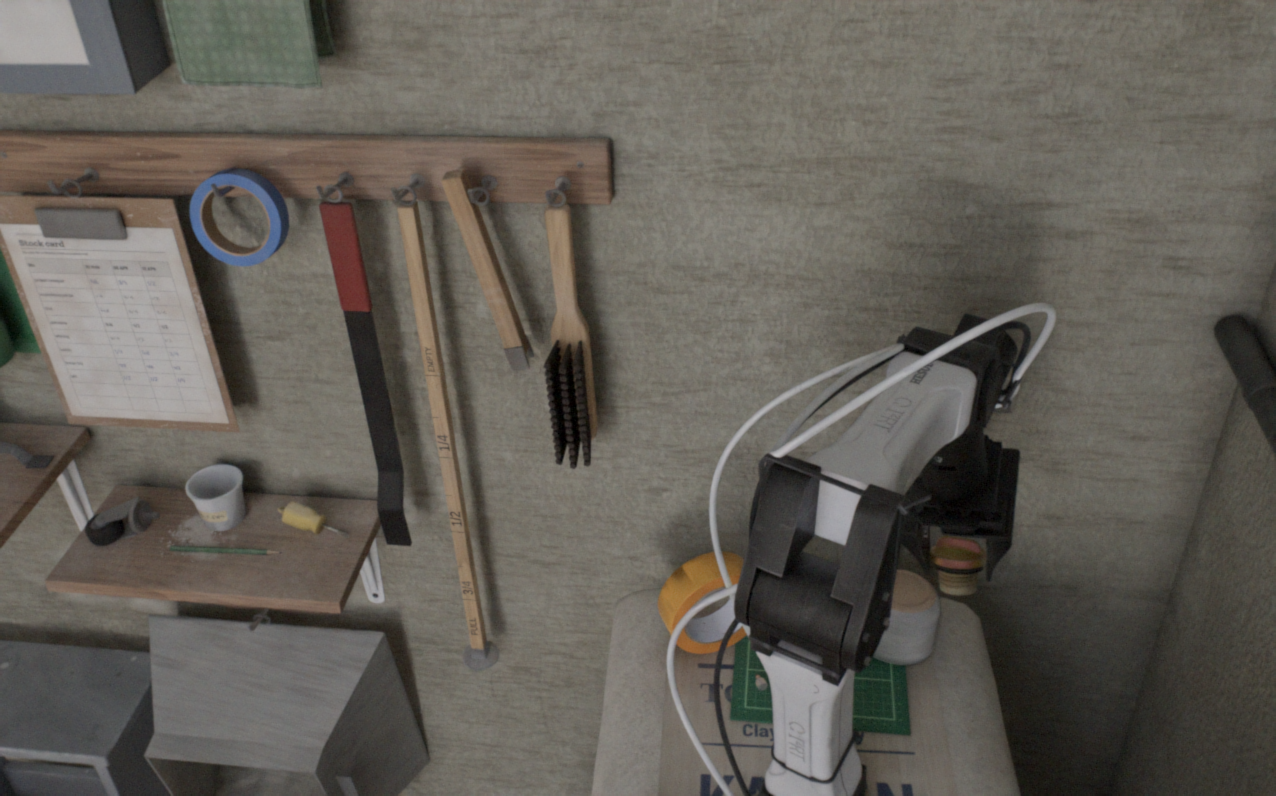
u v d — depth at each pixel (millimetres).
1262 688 1182
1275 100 1104
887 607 796
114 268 1338
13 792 1983
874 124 1174
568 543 1570
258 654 1650
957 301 1276
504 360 1410
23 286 1372
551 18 1160
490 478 1523
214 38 1139
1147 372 1292
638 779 1152
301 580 1454
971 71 1130
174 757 1589
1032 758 1682
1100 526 1424
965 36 1112
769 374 1366
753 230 1262
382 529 1606
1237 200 1165
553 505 1534
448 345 1410
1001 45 1112
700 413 1413
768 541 784
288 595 1434
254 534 1528
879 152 1191
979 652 1281
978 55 1120
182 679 1647
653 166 1236
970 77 1133
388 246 1341
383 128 1256
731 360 1363
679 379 1389
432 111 1236
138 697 1700
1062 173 1175
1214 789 1297
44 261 1346
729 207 1250
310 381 1473
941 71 1134
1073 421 1343
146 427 1474
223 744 1598
